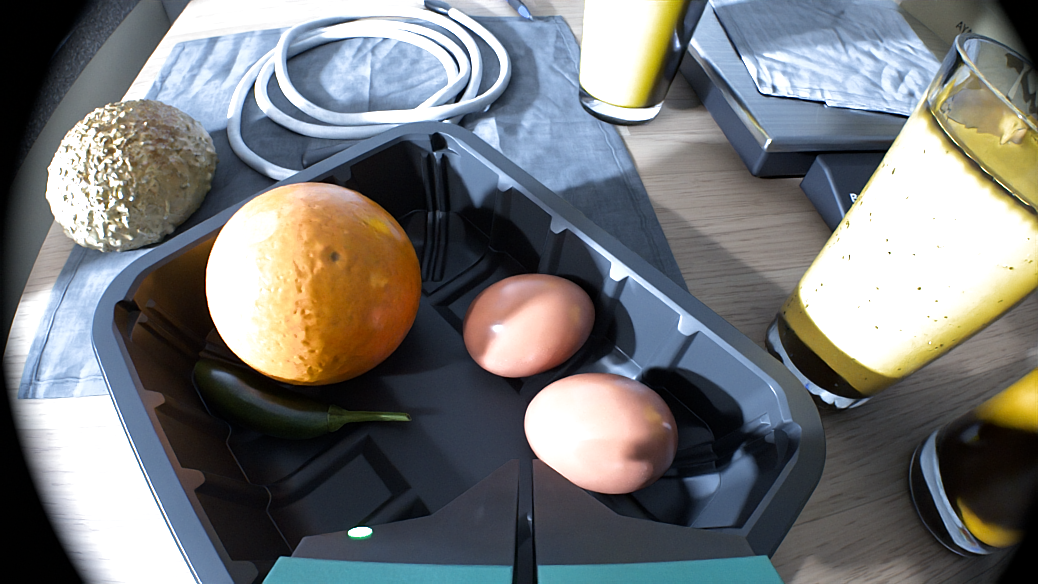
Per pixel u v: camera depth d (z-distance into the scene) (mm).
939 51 371
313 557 73
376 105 320
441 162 225
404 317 171
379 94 328
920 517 181
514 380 205
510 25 405
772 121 266
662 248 260
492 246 233
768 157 280
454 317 222
